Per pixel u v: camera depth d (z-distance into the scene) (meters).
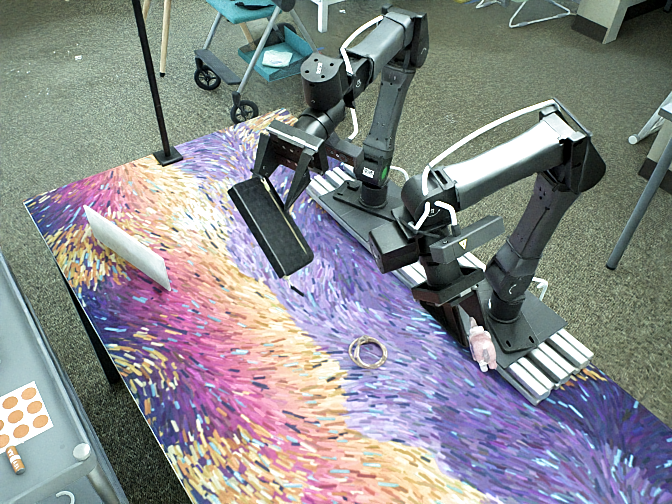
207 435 1.053
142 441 1.876
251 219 0.916
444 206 0.865
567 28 4.034
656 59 3.760
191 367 1.150
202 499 0.974
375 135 1.291
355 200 1.423
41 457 0.948
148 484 1.781
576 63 3.692
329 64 0.936
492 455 1.042
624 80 3.562
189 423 1.068
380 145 1.290
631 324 2.262
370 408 1.099
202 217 1.449
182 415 1.079
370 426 1.074
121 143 2.974
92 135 3.014
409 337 1.215
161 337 1.197
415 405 1.107
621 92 3.463
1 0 4.084
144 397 1.102
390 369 1.160
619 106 3.354
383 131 1.281
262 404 1.099
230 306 1.258
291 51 3.327
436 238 0.932
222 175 1.565
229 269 1.332
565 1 4.347
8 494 0.906
